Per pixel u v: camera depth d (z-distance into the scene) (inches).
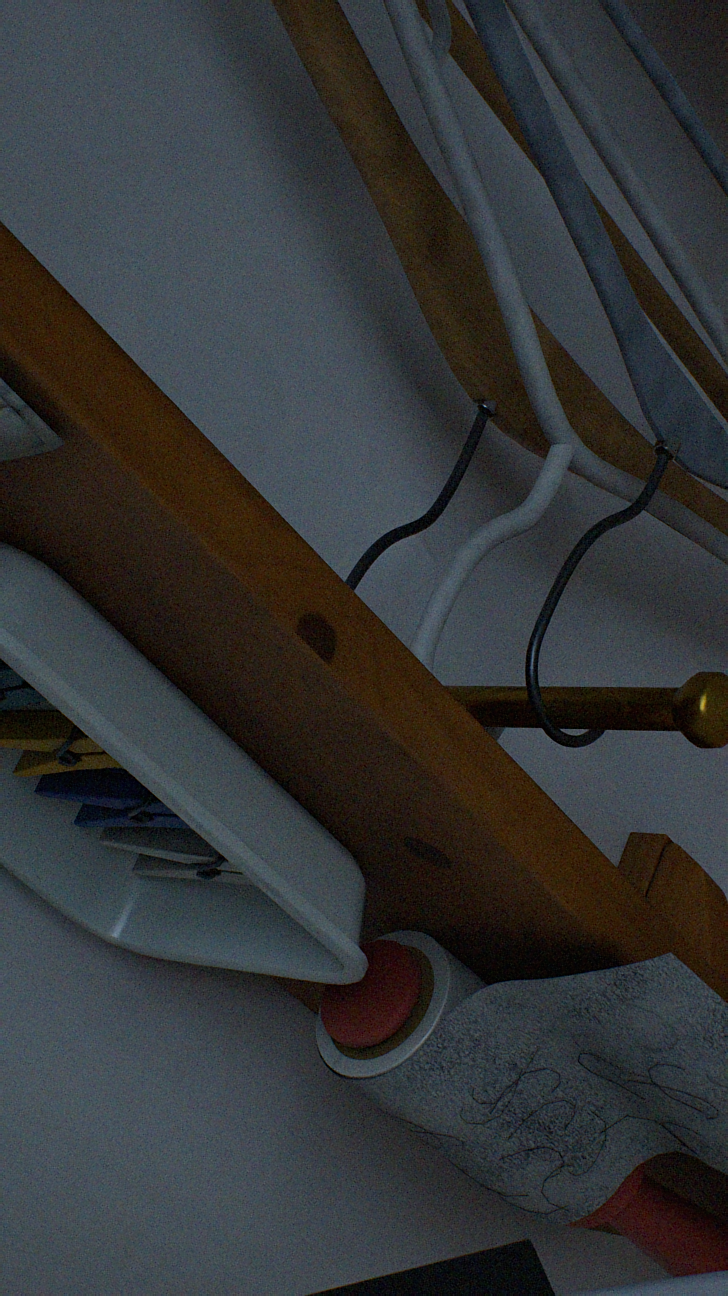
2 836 24.14
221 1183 27.84
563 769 33.45
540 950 23.65
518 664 32.60
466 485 31.67
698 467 25.96
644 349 25.10
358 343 29.89
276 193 28.67
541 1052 24.34
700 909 32.99
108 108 26.44
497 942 23.95
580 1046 24.13
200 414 27.60
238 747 21.69
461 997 23.96
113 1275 26.45
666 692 22.92
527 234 32.80
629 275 30.30
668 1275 35.59
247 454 28.24
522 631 32.67
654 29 35.39
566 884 22.22
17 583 19.34
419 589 30.86
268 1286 28.49
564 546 33.48
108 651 20.13
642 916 23.26
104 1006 26.35
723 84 36.97
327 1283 29.36
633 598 34.89
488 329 27.79
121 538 18.86
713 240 36.72
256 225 28.38
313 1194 29.15
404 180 26.67
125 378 17.67
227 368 27.97
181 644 20.30
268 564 18.93
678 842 35.85
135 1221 26.72
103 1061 26.34
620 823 34.60
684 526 28.84
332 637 19.55
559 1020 23.76
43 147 25.67
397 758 20.66
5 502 19.12
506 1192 25.60
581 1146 25.34
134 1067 26.72
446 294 27.24
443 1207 31.22
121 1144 26.55
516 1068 24.38
